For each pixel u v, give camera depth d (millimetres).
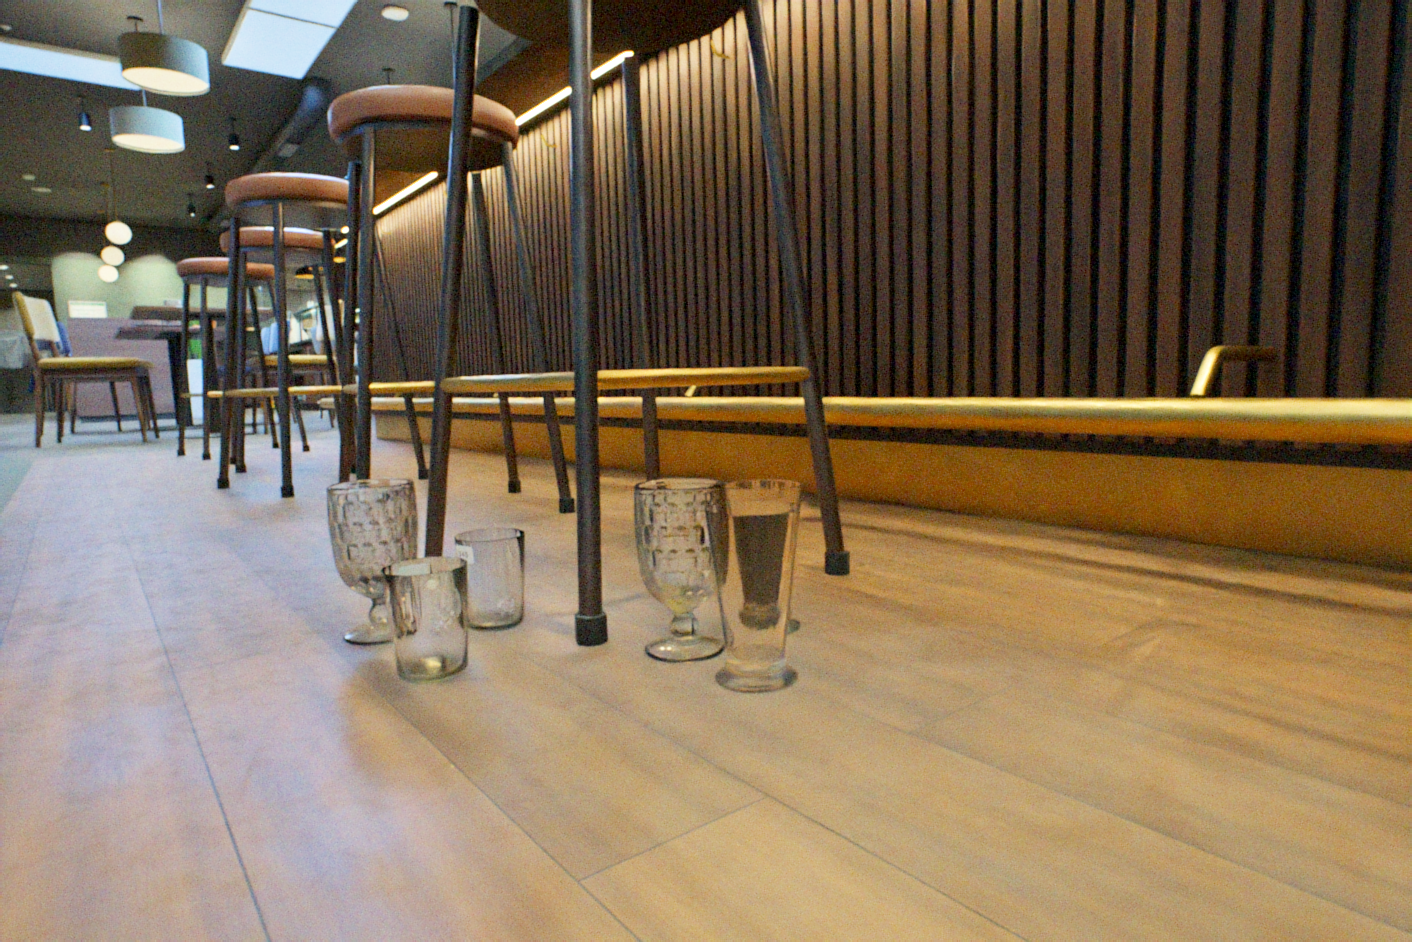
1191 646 725
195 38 6309
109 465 3029
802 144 1621
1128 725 569
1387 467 956
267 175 1953
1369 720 566
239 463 2577
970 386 1382
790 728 583
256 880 418
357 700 658
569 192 2366
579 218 787
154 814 487
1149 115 1108
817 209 1606
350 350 1677
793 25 1610
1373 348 956
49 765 557
